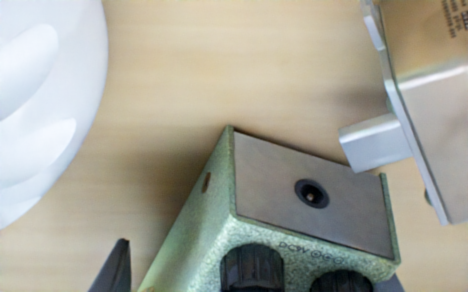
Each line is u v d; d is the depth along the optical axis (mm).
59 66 216
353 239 255
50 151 228
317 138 272
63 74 218
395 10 240
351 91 263
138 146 273
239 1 246
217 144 269
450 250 299
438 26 230
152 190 283
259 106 266
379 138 250
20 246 296
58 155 229
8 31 205
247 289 241
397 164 278
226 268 246
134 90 262
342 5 247
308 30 252
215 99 264
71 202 285
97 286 255
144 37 252
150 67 258
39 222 290
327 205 262
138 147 274
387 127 248
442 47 225
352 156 253
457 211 247
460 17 230
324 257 251
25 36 211
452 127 231
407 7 239
